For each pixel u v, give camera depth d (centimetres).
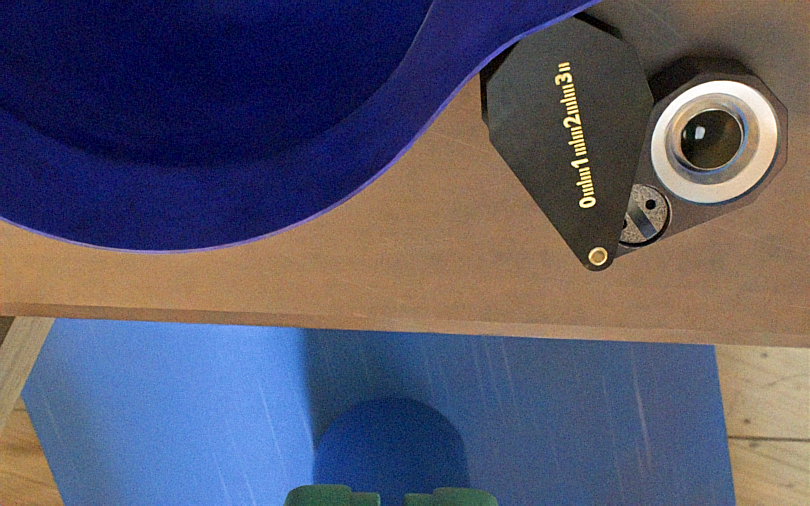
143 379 114.6
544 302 31.0
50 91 22.3
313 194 17.4
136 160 20.7
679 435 118.2
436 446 110.0
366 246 30.3
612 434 118.0
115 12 25.7
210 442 117.4
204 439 117.2
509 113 27.1
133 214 18.0
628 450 118.7
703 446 118.7
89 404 115.5
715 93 27.7
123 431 116.7
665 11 28.2
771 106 27.6
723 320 31.3
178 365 114.1
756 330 31.4
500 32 16.0
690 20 28.3
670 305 31.1
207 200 18.3
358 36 25.1
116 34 25.2
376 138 17.3
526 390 115.9
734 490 122.5
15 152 18.2
